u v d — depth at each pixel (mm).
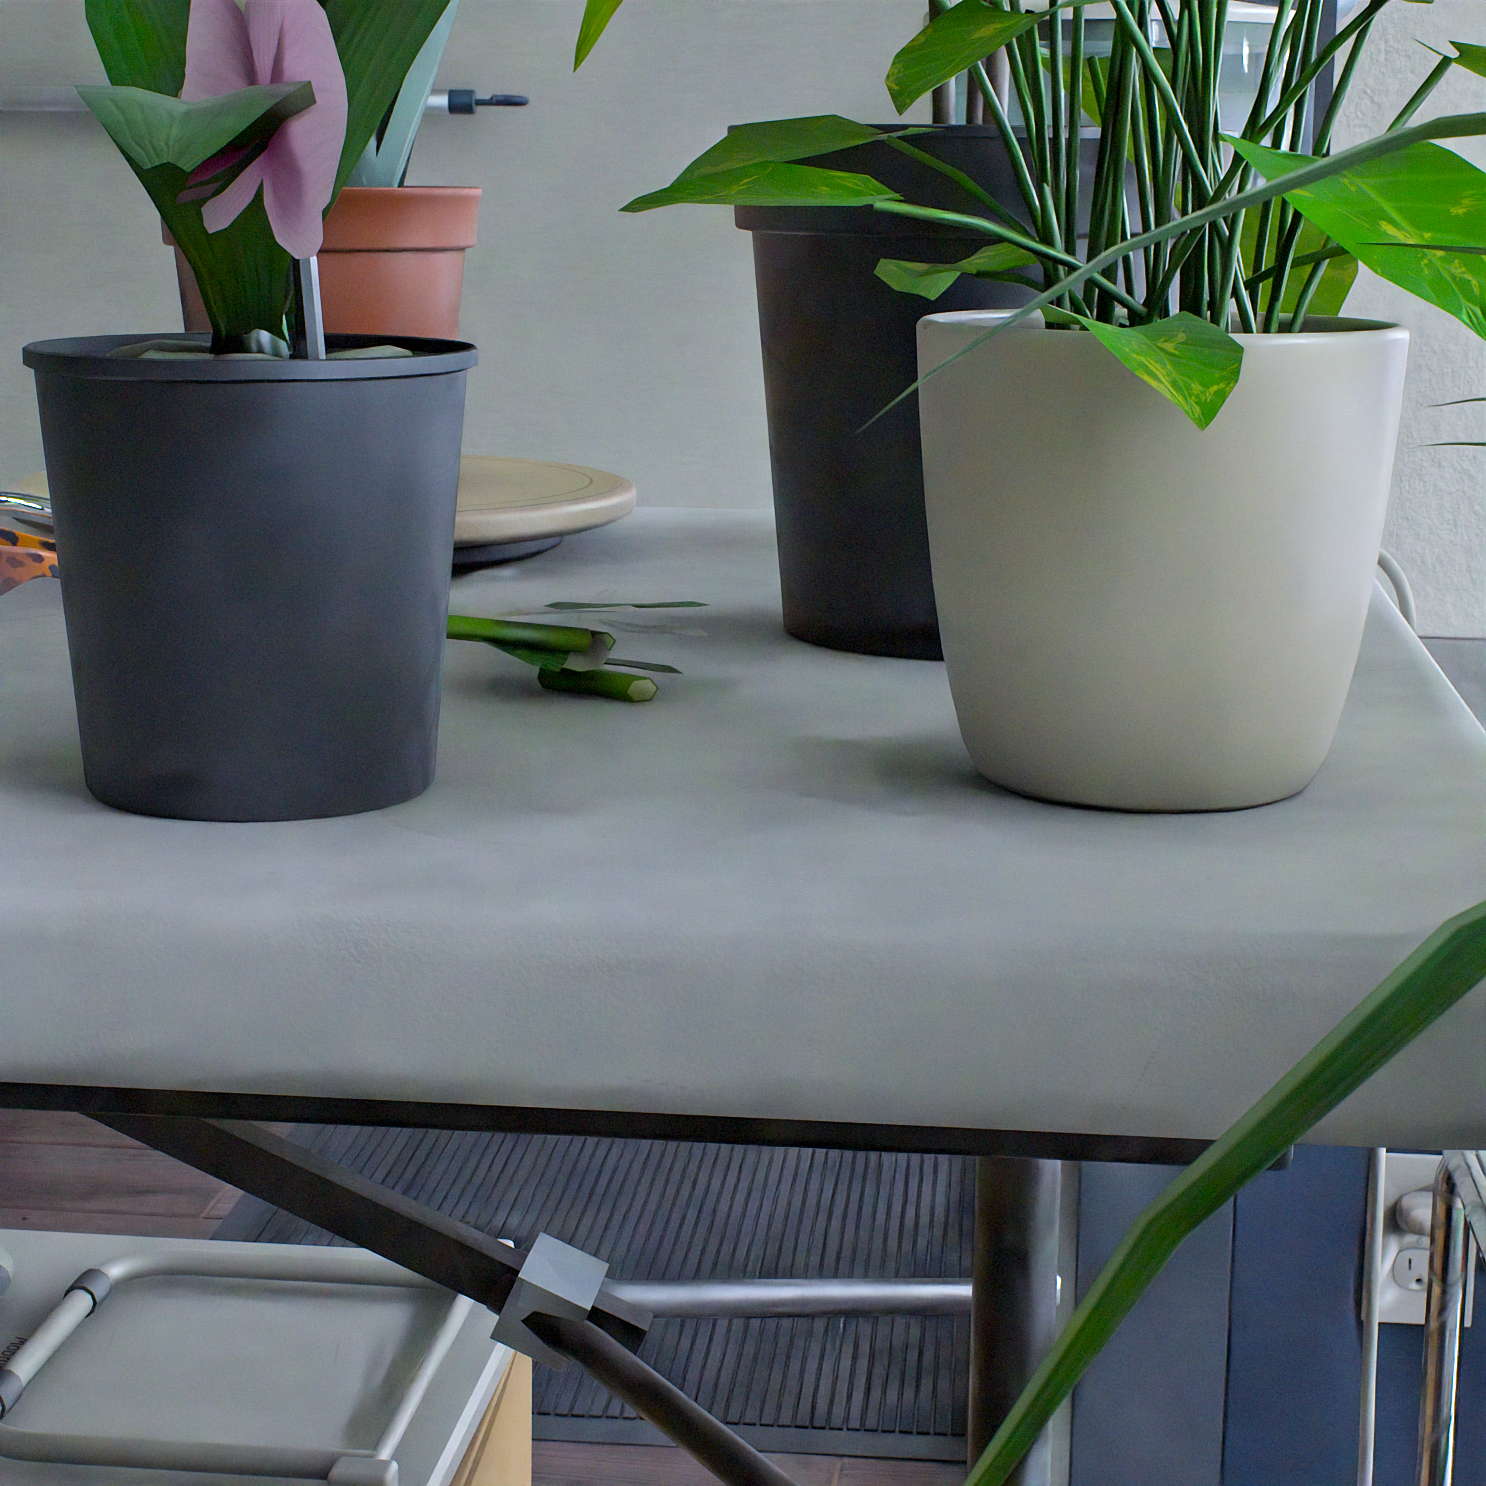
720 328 2864
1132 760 716
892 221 905
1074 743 720
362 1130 2729
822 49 2801
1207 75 701
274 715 698
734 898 638
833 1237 2463
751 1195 2561
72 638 719
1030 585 712
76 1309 1246
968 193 897
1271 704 715
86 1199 2556
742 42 2809
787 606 990
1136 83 739
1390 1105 612
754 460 2885
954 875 661
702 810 725
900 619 946
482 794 740
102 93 568
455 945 630
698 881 653
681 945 624
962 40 653
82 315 2937
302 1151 1056
